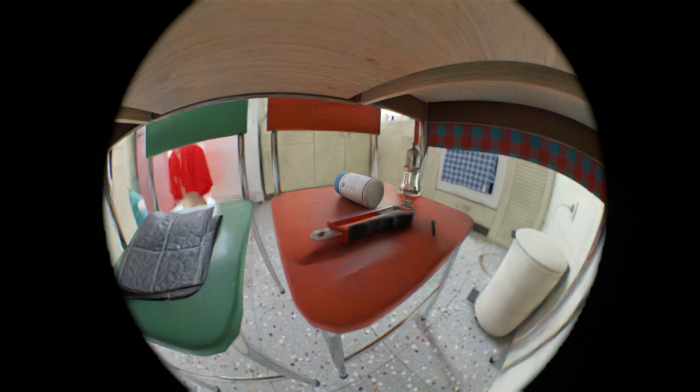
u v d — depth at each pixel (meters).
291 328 0.371
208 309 0.065
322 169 1.709
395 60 0.100
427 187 1.332
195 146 0.627
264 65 0.092
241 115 0.262
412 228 0.237
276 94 0.174
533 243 0.214
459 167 0.964
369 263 0.162
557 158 0.106
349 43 0.079
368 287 0.129
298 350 0.295
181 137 0.178
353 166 1.924
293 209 0.292
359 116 0.435
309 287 0.124
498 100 0.175
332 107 0.379
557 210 0.266
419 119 0.352
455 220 0.262
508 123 0.177
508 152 0.234
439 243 0.194
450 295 0.500
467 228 0.230
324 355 0.294
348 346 0.334
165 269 0.066
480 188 0.837
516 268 0.243
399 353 0.299
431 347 0.296
